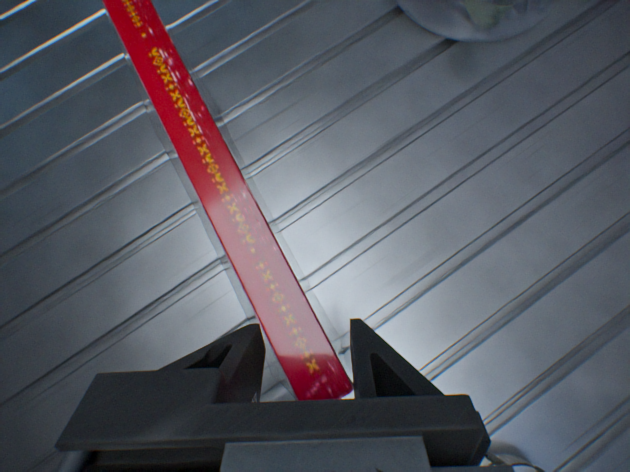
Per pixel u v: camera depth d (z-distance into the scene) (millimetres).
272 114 276
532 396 234
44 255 259
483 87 289
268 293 110
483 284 246
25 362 244
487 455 224
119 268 255
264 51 287
